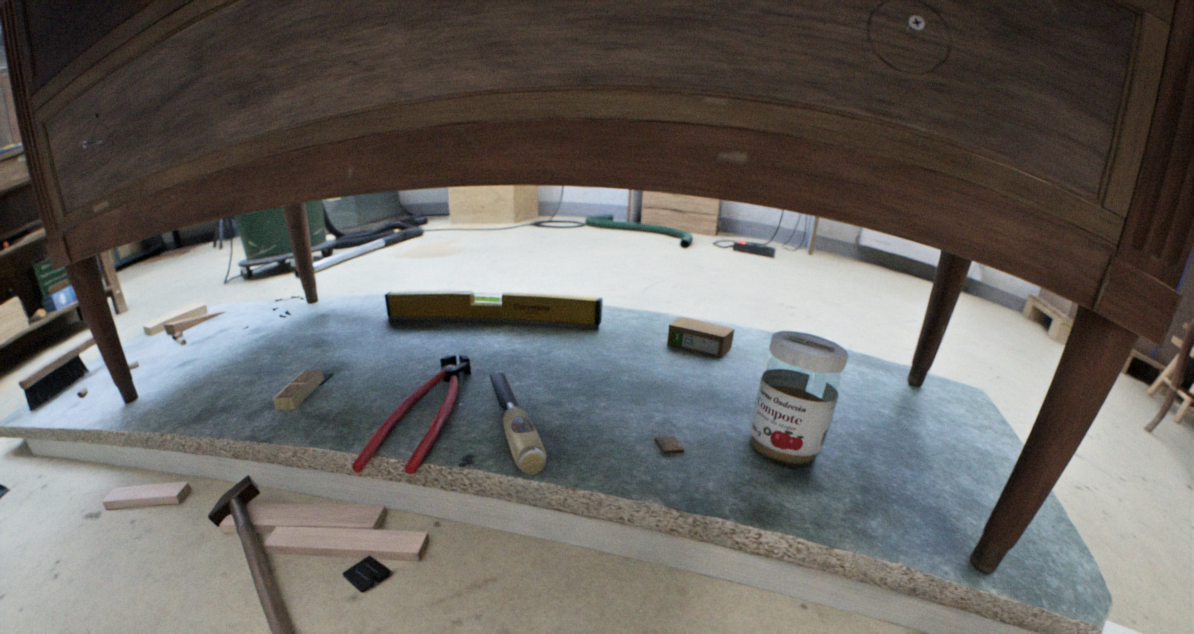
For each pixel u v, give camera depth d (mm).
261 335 893
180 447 628
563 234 1971
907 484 534
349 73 297
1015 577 435
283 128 340
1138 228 187
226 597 503
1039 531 492
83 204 435
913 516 492
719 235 2172
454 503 562
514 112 299
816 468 543
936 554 452
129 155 379
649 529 505
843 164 258
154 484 636
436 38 266
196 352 866
